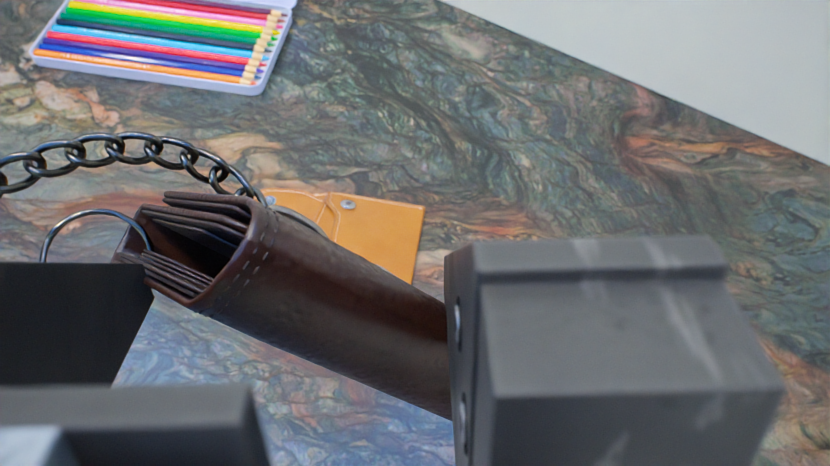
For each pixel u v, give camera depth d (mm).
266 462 56
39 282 115
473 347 72
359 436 356
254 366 377
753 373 57
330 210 423
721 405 56
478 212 444
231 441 50
